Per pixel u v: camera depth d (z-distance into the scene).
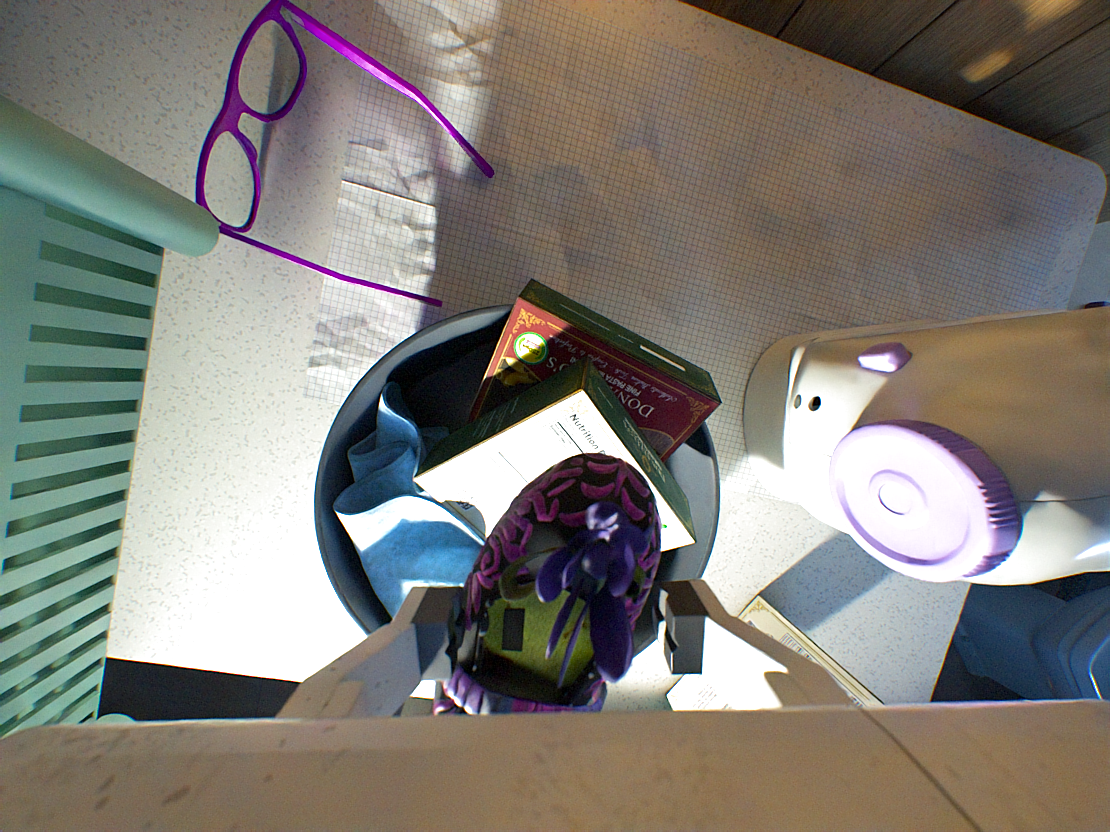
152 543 0.279
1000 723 0.056
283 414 0.279
